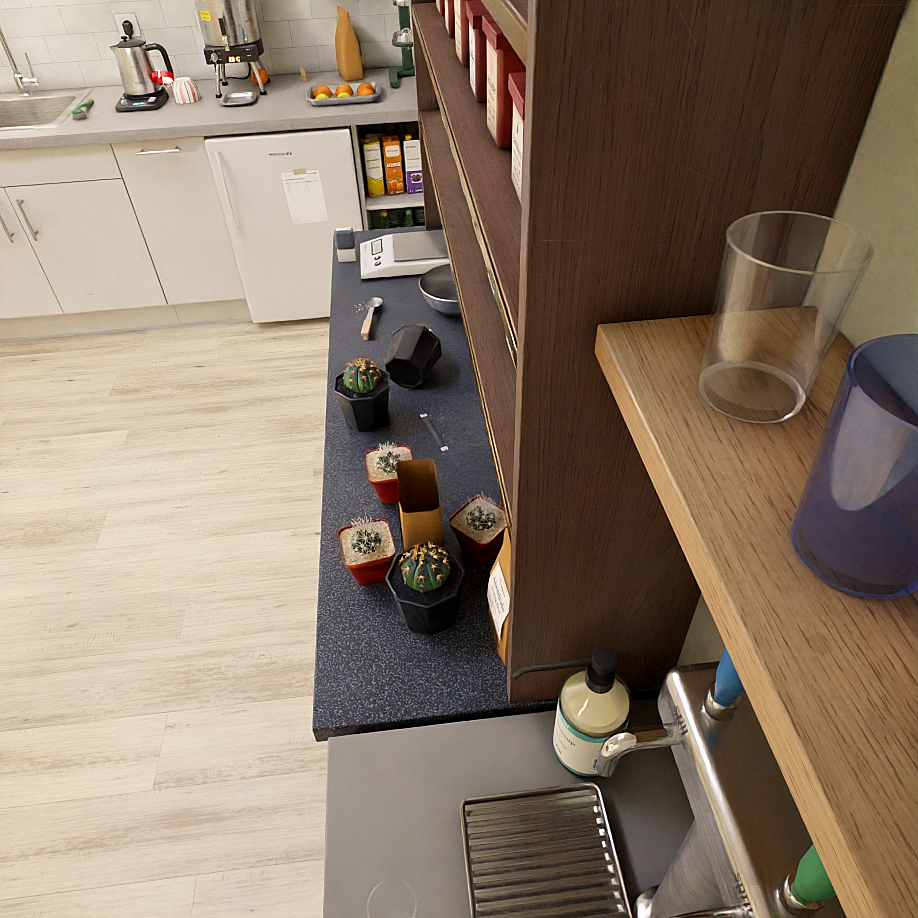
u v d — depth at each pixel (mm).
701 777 473
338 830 785
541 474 612
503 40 784
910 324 414
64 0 2795
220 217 2877
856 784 260
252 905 1523
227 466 2553
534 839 768
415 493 1052
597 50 389
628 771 822
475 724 870
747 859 428
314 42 2987
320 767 1738
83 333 3235
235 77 3007
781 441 399
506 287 625
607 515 659
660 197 451
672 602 771
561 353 526
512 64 805
